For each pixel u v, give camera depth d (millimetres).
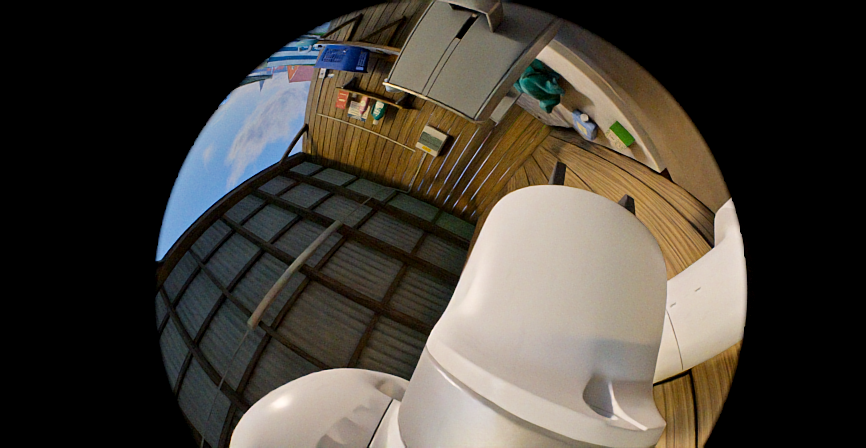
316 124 1503
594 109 238
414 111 1380
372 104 1330
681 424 83
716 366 67
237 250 1145
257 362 867
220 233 1083
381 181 2129
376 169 2001
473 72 119
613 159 417
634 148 232
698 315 54
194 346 526
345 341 1267
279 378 905
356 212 1997
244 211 1349
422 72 125
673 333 71
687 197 157
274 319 1052
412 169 1932
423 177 1990
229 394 557
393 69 122
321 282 1328
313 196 1874
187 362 450
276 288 1019
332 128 1571
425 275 1866
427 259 1989
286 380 926
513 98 465
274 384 866
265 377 854
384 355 1317
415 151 1746
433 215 2435
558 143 961
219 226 1099
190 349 468
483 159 1670
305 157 1928
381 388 88
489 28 66
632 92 84
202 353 606
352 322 1357
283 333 1071
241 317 949
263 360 910
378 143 1719
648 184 269
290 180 1899
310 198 1856
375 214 2076
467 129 1455
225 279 979
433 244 2135
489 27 65
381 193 2329
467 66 113
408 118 1449
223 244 1066
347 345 1258
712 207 81
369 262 1704
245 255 1170
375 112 1318
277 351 988
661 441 97
